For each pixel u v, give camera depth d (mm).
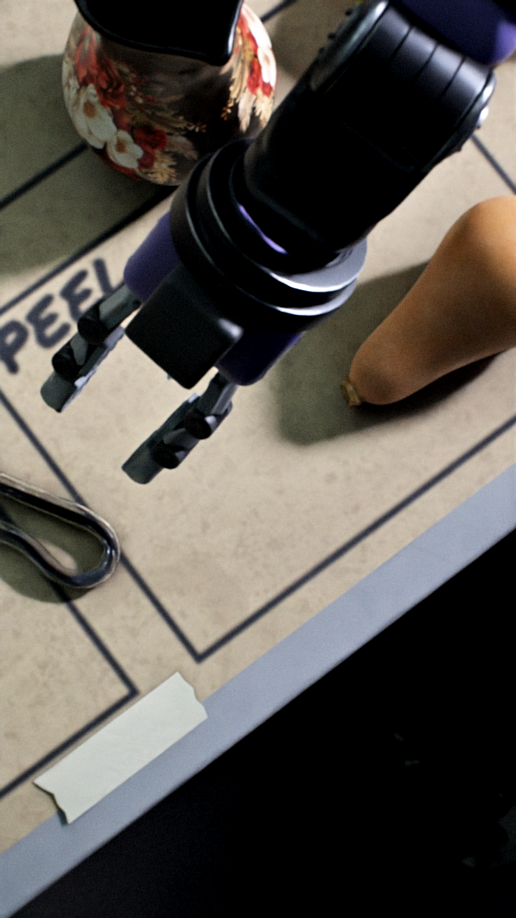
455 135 446
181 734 685
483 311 661
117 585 694
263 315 501
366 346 687
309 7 734
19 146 720
